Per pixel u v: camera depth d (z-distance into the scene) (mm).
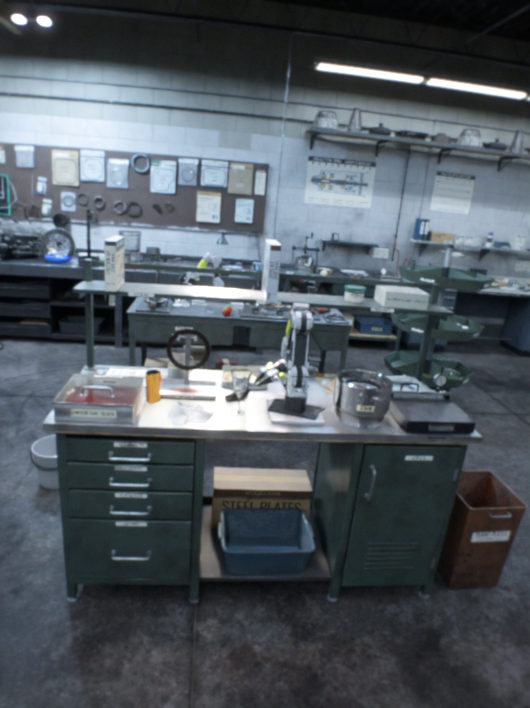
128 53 5529
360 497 2037
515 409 4721
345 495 2067
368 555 2136
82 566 2015
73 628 1958
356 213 6370
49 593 2119
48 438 2977
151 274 5293
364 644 2009
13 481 2898
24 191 5861
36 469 3045
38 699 1655
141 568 2046
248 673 1839
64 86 5570
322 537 2432
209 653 1910
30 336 5636
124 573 2046
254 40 5614
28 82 5517
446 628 2117
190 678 1797
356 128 5704
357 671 1883
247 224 6251
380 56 5794
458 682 1860
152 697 1710
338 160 6133
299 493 2441
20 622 1956
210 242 6308
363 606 2211
